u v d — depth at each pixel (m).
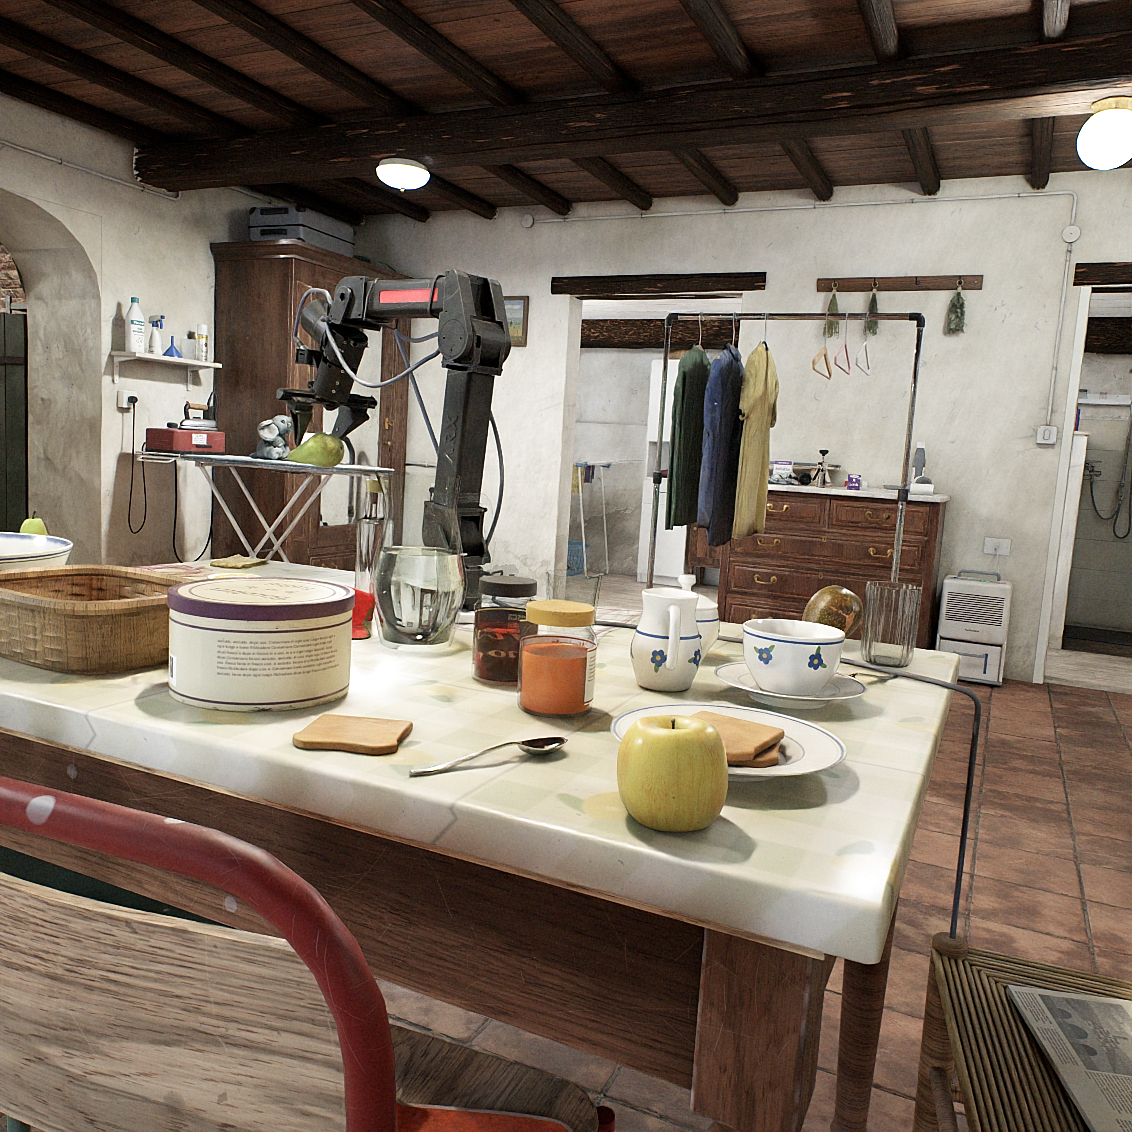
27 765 0.911
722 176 4.838
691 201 5.249
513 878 0.684
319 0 3.165
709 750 0.612
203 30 3.460
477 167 4.964
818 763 0.723
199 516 5.352
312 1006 0.415
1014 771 3.280
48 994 0.453
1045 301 4.548
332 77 3.636
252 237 5.246
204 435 4.827
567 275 5.604
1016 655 4.726
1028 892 2.329
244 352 5.216
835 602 1.260
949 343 4.743
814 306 5.010
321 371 1.455
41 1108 0.462
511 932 0.689
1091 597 6.431
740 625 1.407
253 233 5.241
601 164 4.668
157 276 4.931
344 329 1.446
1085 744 3.659
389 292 1.345
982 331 4.675
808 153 4.322
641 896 0.591
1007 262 4.604
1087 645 5.790
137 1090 0.443
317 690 0.856
